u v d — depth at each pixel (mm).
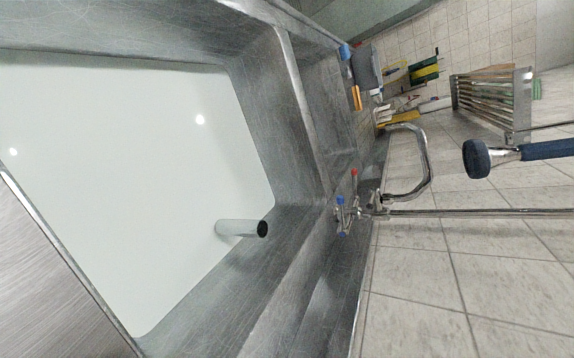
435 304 353
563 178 532
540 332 276
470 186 634
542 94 1267
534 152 337
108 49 327
